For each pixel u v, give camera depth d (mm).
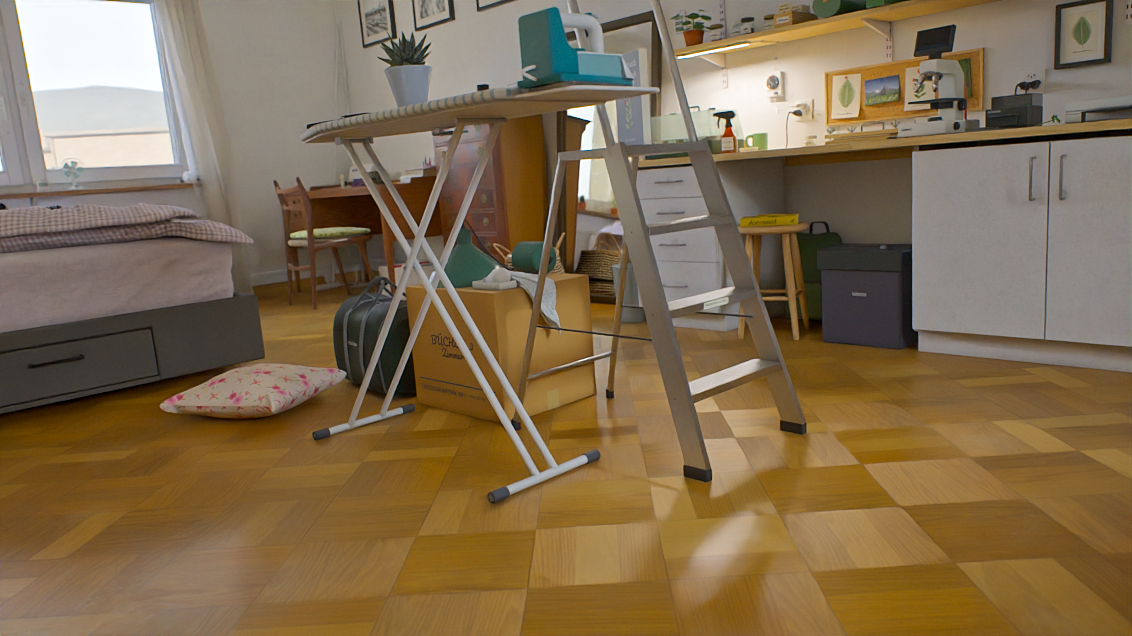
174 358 3239
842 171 3643
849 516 1670
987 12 3113
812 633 1269
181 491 2110
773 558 1518
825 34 3588
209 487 2124
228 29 5889
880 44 3424
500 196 4723
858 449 2044
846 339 3178
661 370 1963
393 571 1580
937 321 2877
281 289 6289
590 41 1661
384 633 1362
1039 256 2607
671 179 3611
